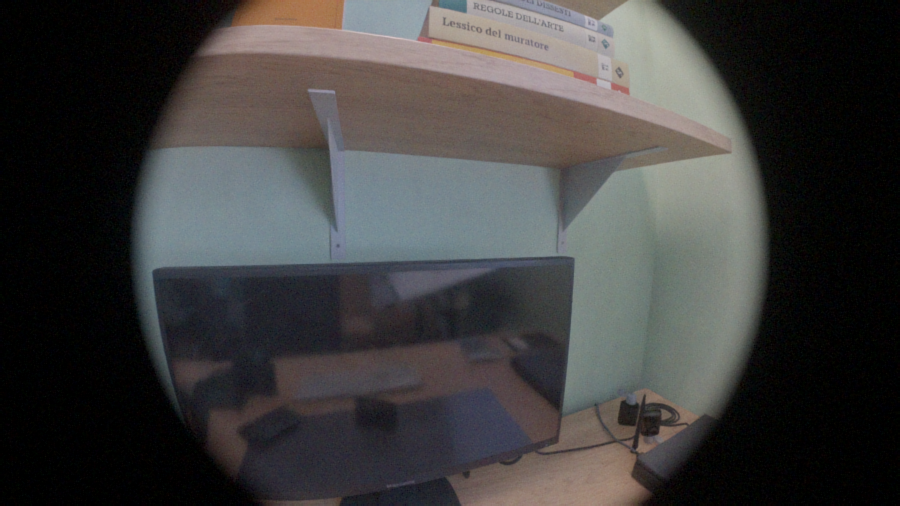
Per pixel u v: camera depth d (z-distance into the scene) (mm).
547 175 619
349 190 491
